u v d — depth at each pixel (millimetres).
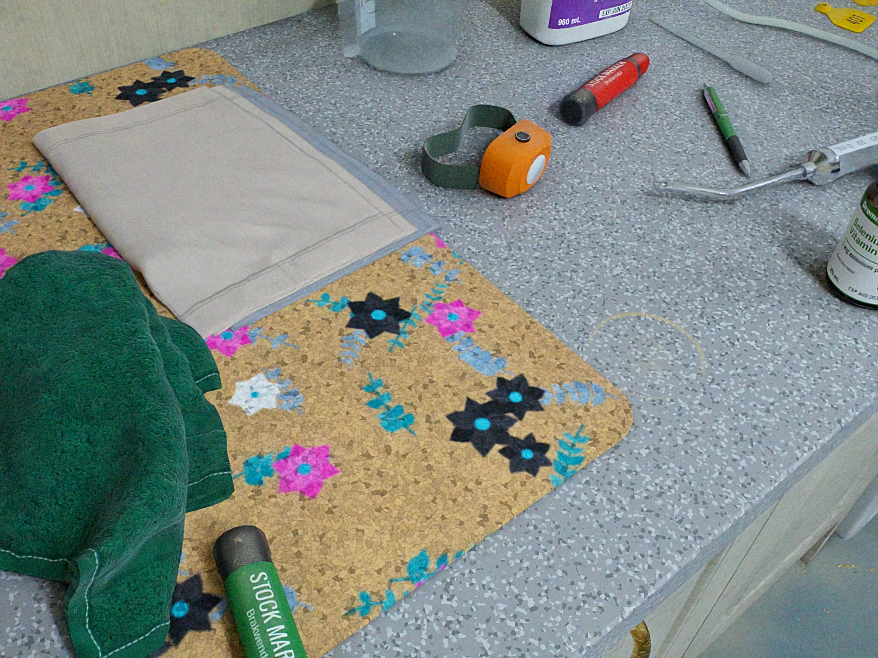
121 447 422
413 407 496
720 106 740
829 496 1069
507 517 448
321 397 497
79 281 461
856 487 1217
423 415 492
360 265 575
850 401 523
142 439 418
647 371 531
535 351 533
